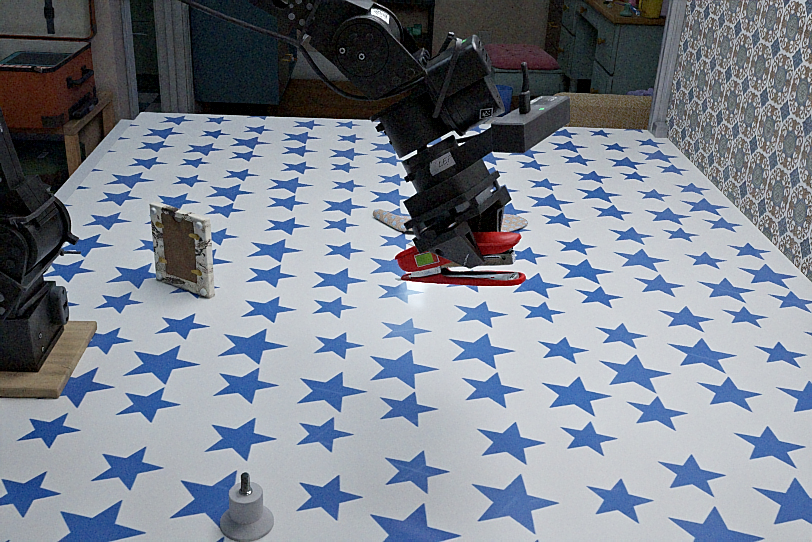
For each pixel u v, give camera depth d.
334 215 1.462
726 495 0.866
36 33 3.080
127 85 3.344
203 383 0.999
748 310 1.224
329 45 0.814
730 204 1.596
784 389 1.045
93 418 0.930
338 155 1.739
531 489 0.860
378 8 0.837
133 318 1.123
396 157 1.745
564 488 0.864
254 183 1.578
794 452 0.934
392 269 1.288
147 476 0.851
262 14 4.301
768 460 0.920
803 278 1.327
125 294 1.180
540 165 1.743
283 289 1.215
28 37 3.137
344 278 1.254
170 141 1.768
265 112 4.824
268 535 0.787
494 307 1.197
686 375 1.063
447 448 0.912
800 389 1.047
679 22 1.872
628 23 3.605
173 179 1.577
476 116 0.821
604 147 1.869
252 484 0.793
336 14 0.802
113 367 1.020
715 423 0.976
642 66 3.703
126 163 1.640
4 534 0.773
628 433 0.951
